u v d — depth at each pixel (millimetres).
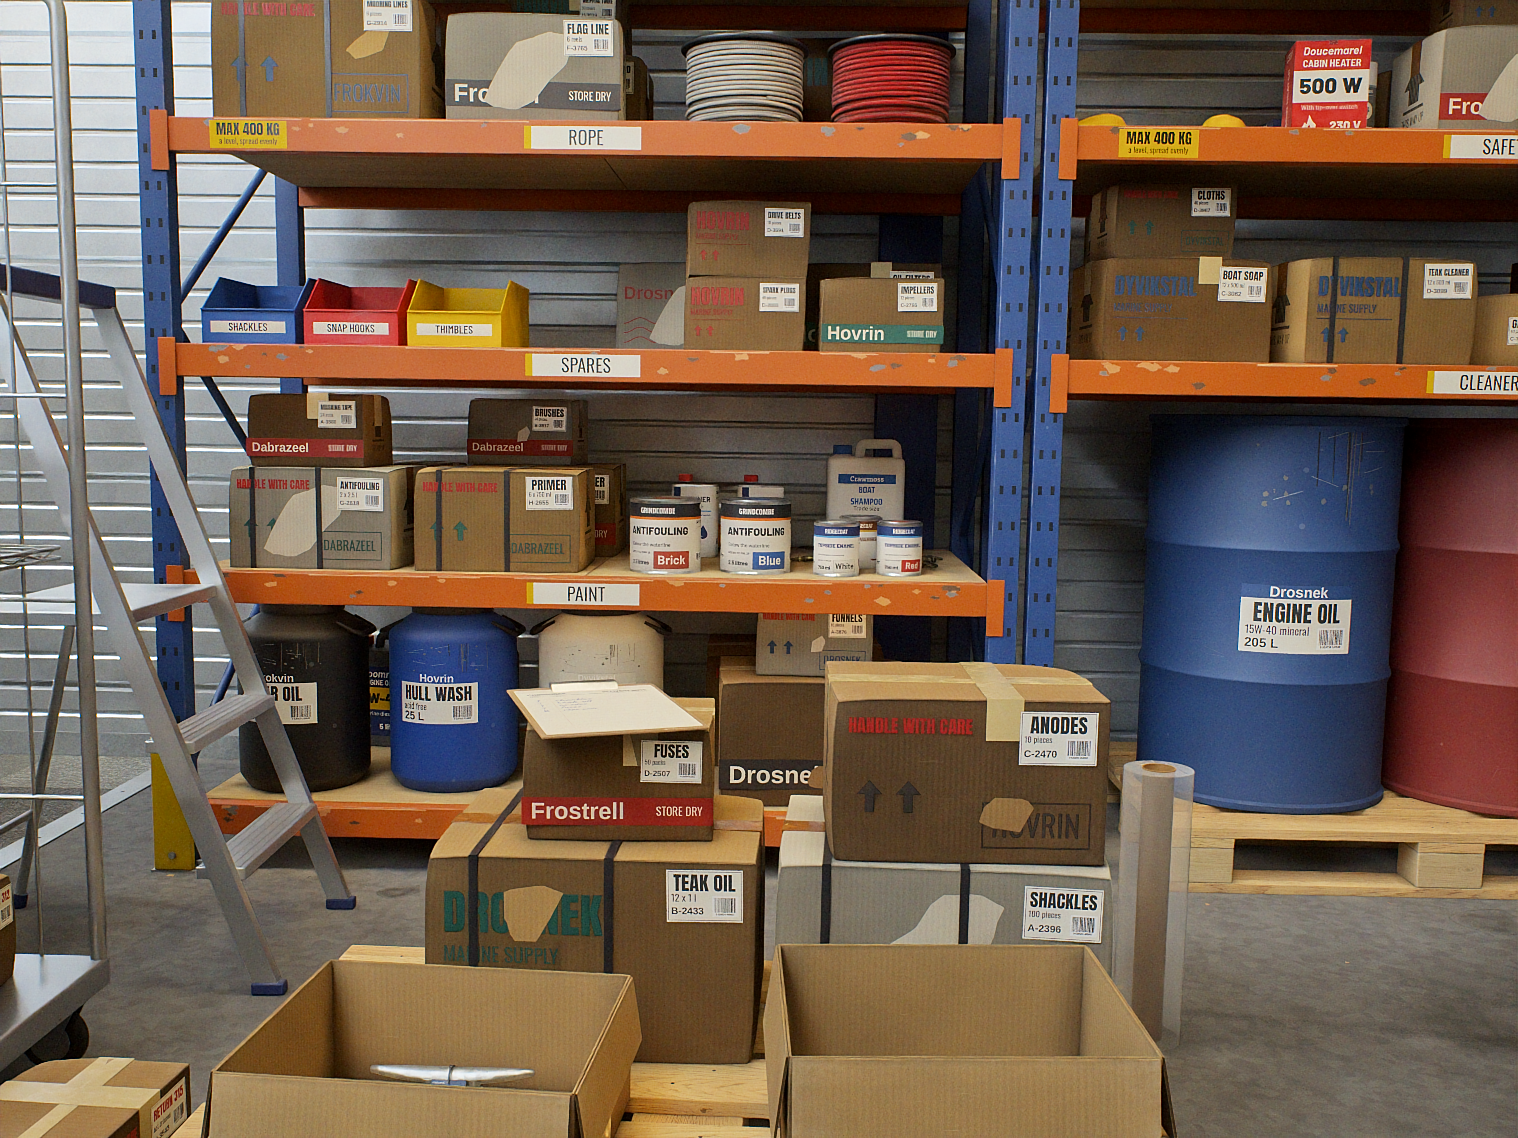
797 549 3617
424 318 2912
